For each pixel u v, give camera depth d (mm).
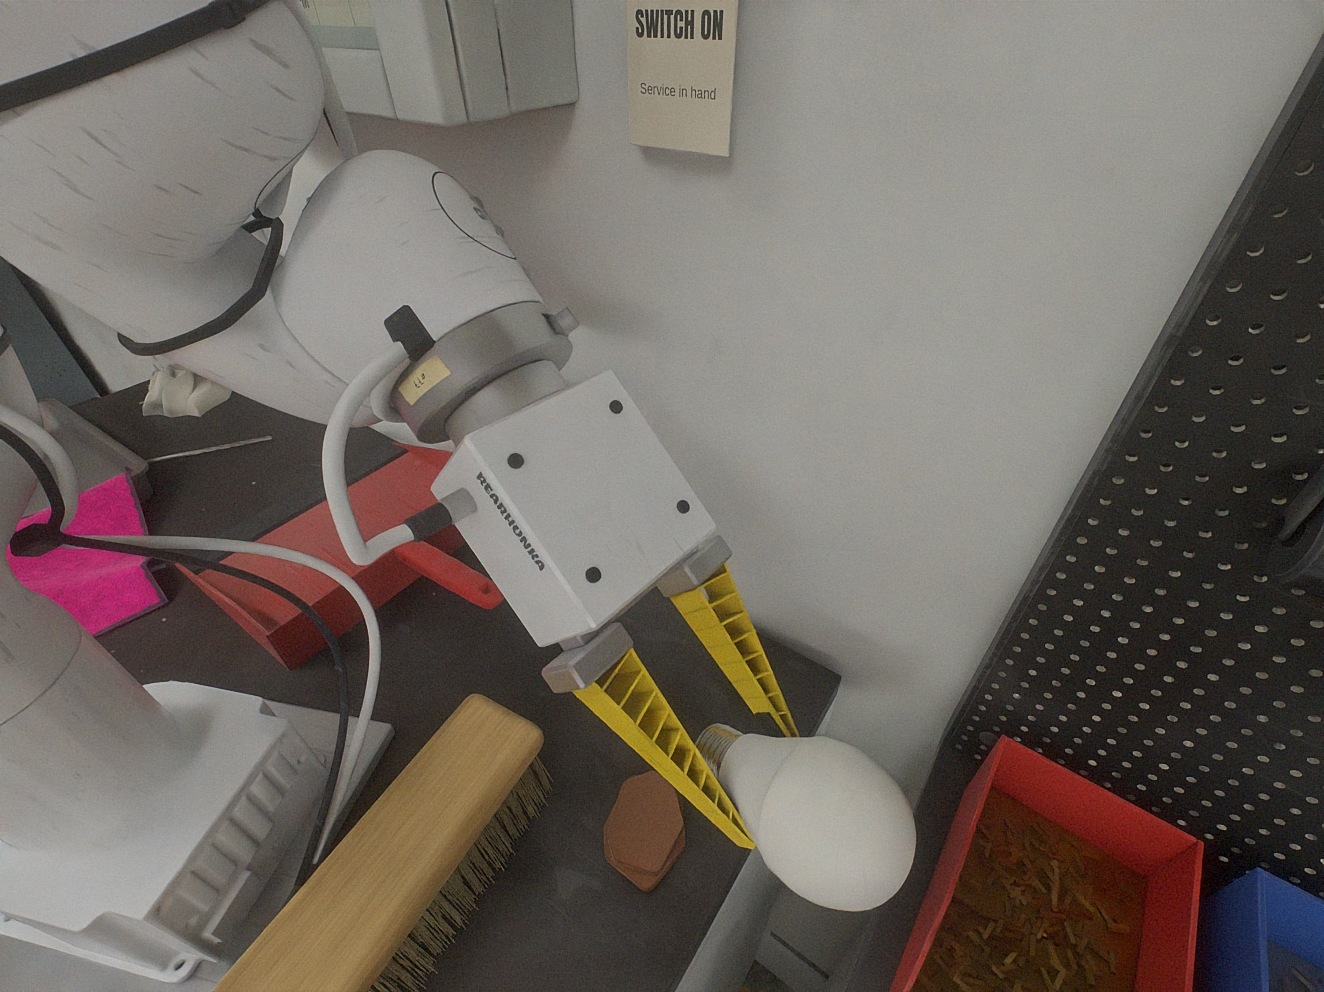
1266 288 213
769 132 311
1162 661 308
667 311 412
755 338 382
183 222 198
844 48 273
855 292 329
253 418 784
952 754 433
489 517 236
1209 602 279
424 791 351
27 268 195
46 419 753
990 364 309
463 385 226
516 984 336
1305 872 324
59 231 185
